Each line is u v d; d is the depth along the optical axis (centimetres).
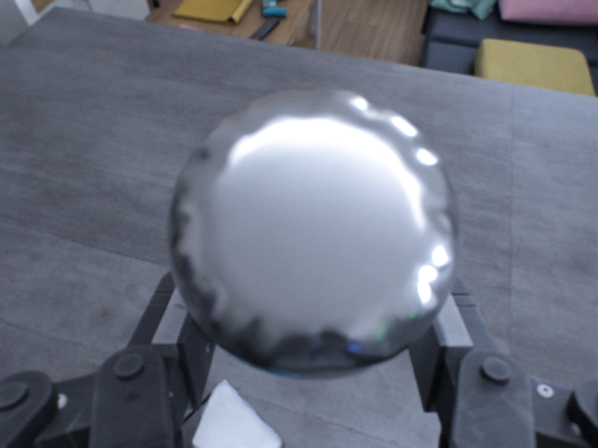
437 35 150.2
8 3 88.3
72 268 51.9
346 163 5.2
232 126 5.4
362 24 232.7
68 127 66.6
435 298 5.2
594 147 64.3
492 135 65.8
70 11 86.7
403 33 227.6
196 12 158.5
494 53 126.8
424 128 66.6
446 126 66.9
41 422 7.0
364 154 5.2
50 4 167.3
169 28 83.1
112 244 54.0
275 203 5.1
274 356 5.0
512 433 6.5
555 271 51.9
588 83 119.8
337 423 41.9
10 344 46.4
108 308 48.9
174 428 8.3
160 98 70.7
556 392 7.7
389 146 5.2
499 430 6.5
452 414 7.2
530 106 69.8
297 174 5.1
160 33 82.0
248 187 5.1
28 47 79.2
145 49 78.9
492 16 157.1
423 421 42.0
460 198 58.5
